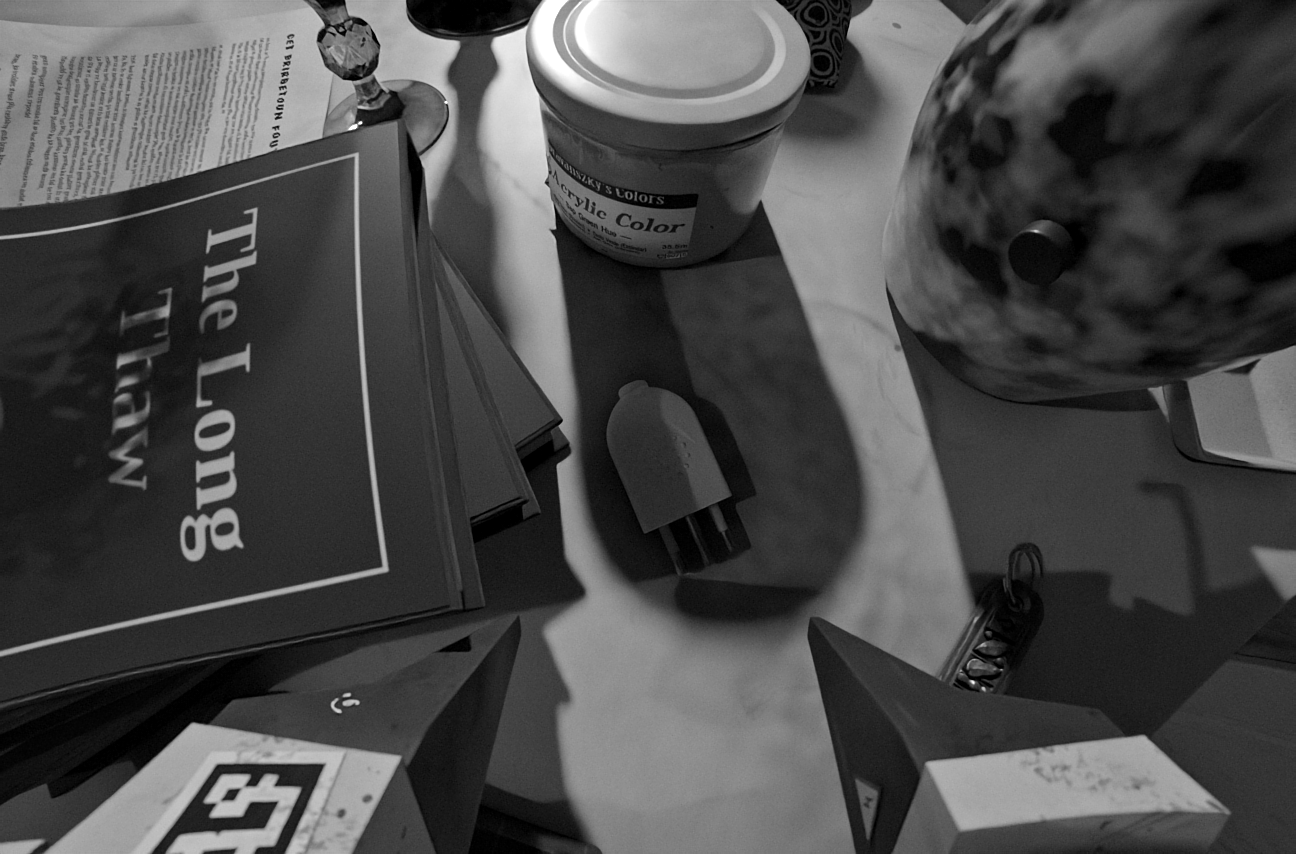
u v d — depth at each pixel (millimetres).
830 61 243
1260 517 209
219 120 223
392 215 124
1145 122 95
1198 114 89
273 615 97
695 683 174
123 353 109
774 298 216
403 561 103
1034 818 53
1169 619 192
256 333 113
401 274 120
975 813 55
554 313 206
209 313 113
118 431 104
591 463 191
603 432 195
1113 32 95
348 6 252
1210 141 89
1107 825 53
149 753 150
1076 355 143
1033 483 203
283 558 101
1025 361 163
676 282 214
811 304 216
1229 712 354
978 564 192
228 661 158
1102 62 97
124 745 148
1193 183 94
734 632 179
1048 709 73
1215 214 95
